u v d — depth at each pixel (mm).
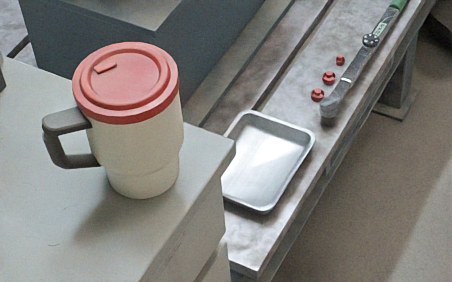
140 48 1015
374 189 2246
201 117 1735
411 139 2349
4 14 2000
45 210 1091
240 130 1713
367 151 2330
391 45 1863
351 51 1858
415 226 2164
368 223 2177
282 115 1748
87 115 977
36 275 1029
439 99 2439
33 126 1186
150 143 1002
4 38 1946
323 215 2201
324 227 2177
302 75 1819
